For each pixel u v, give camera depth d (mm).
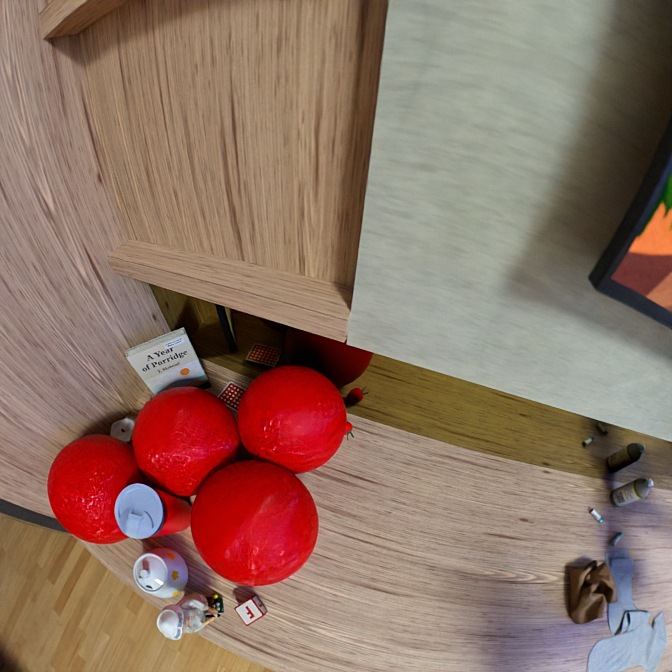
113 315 497
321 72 208
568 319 253
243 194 340
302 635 336
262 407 442
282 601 378
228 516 316
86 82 239
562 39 94
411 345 366
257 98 241
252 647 309
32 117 192
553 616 325
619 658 199
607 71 94
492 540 462
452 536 474
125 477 364
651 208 107
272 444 428
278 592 389
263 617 352
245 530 308
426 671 286
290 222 352
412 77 159
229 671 503
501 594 380
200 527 316
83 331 430
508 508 509
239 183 330
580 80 110
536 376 324
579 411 337
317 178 297
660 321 148
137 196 393
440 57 141
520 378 337
